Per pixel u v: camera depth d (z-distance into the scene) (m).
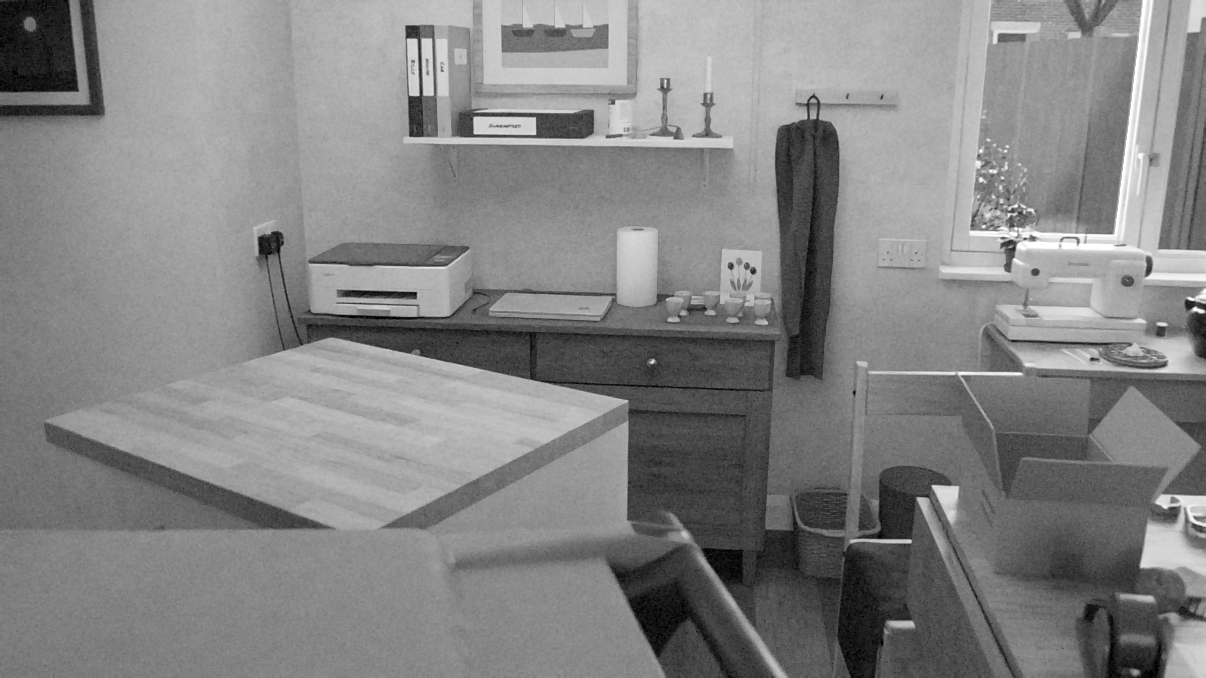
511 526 1.559
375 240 3.303
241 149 2.853
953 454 3.278
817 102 2.994
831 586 3.029
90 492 1.669
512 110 3.018
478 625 0.820
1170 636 1.389
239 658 0.677
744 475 2.913
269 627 0.719
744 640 0.796
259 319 3.012
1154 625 1.214
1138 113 3.015
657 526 0.979
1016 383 1.803
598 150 3.147
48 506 3.001
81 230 2.752
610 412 1.758
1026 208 3.053
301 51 3.166
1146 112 3.011
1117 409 1.750
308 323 2.923
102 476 1.635
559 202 3.203
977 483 1.703
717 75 3.048
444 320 2.885
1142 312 3.091
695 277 3.219
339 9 3.119
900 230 3.109
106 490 1.638
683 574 0.911
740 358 2.825
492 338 2.890
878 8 2.946
